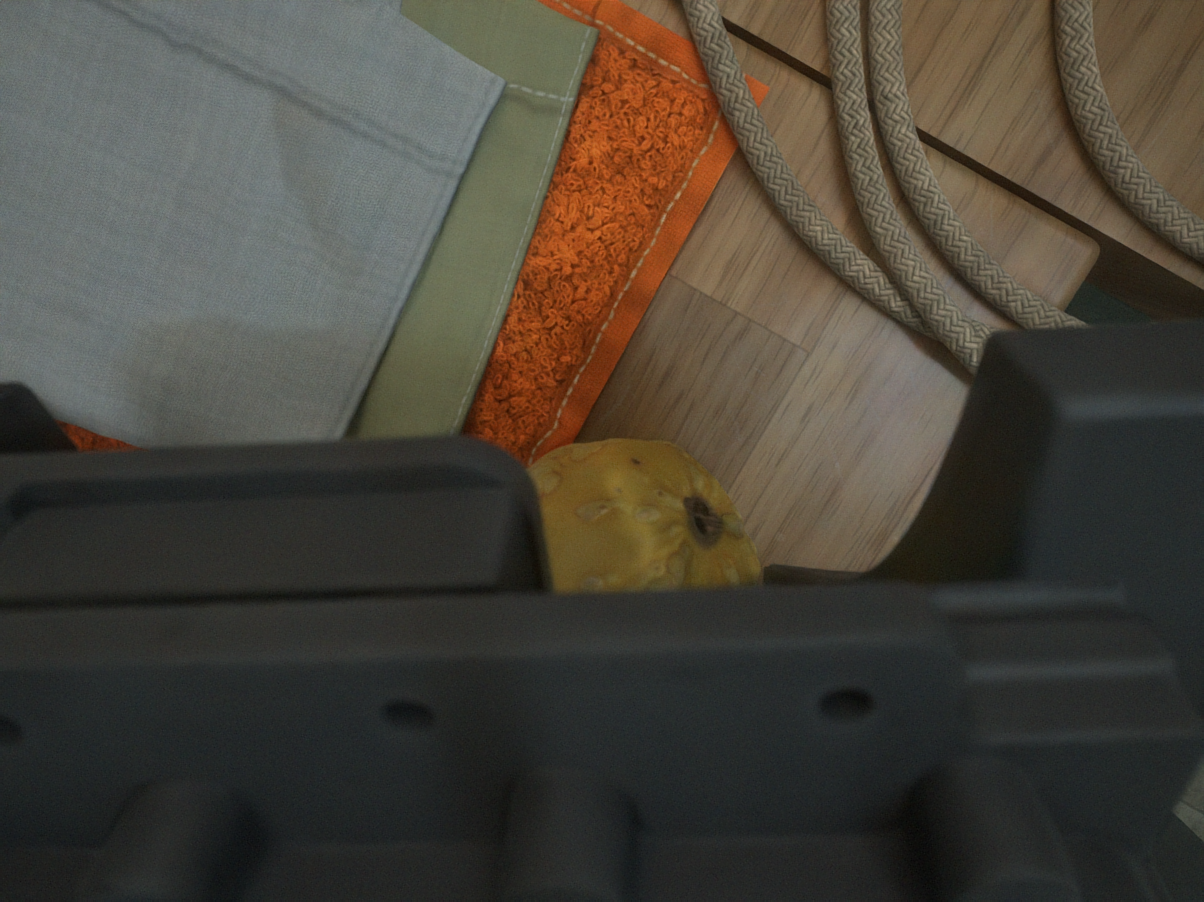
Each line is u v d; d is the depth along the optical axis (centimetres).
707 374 19.5
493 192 18.4
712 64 17.5
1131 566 5.5
